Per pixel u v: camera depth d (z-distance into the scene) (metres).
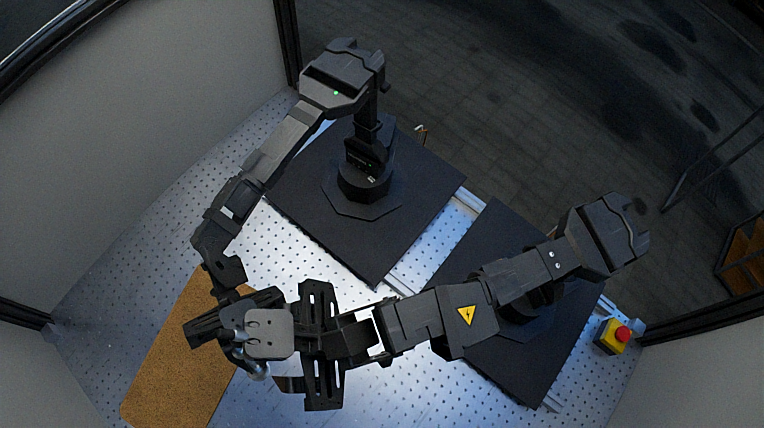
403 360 0.817
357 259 0.869
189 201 0.950
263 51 0.935
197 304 0.839
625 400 0.755
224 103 0.947
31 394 0.542
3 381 0.490
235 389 0.772
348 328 0.357
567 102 2.287
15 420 0.445
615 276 1.807
